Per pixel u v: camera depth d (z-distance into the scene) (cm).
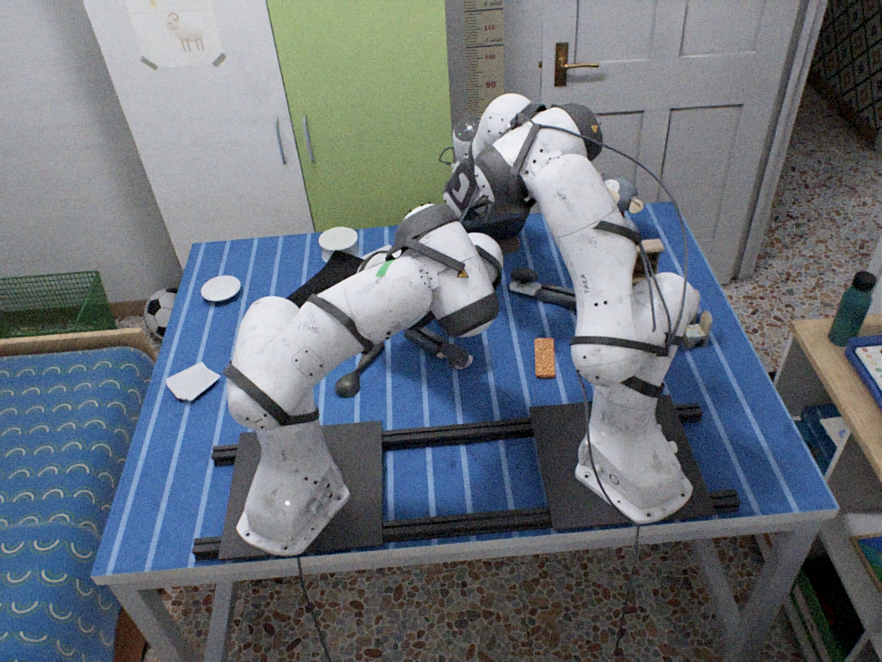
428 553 139.5
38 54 251.3
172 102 206.2
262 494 133.6
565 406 155.7
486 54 260.0
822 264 324.7
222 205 228.9
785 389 204.6
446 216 116.4
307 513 135.7
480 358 172.8
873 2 383.3
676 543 230.7
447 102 210.9
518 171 117.7
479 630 214.2
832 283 315.2
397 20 195.0
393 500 145.5
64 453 196.7
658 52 250.0
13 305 310.0
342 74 203.7
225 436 160.1
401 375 170.3
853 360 175.3
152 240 303.4
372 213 234.0
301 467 132.8
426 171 225.2
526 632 212.9
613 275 115.2
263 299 126.8
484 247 125.2
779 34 246.8
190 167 219.7
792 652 204.4
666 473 133.7
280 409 113.0
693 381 163.6
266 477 134.1
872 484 182.5
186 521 144.8
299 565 131.1
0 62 252.3
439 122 214.8
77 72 256.1
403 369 171.6
